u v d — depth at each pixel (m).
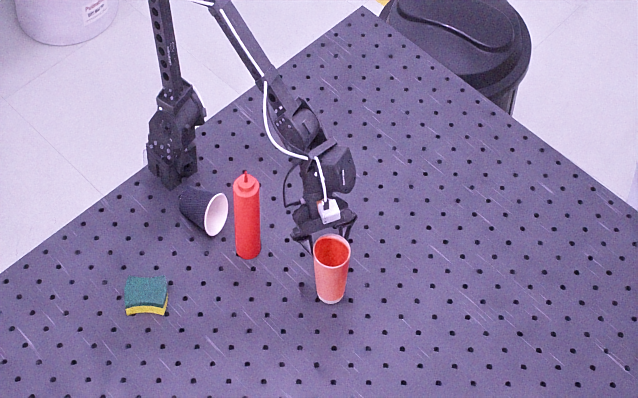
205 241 2.414
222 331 2.266
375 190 2.515
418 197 2.504
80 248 2.396
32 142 3.667
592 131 3.739
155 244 2.406
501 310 2.310
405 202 2.494
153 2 2.253
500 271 2.374
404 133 2.630
